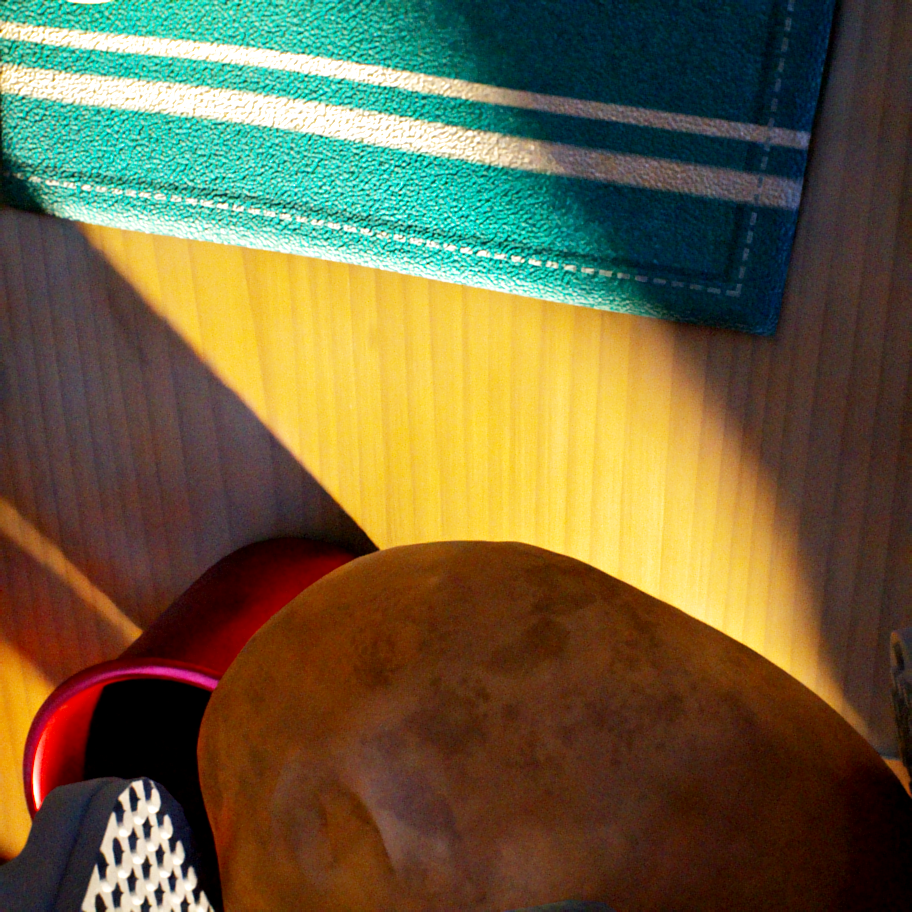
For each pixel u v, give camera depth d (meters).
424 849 0.169
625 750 0.168
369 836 0.173
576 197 0.350
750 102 0.329
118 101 0.377
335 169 0.366
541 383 0.375
